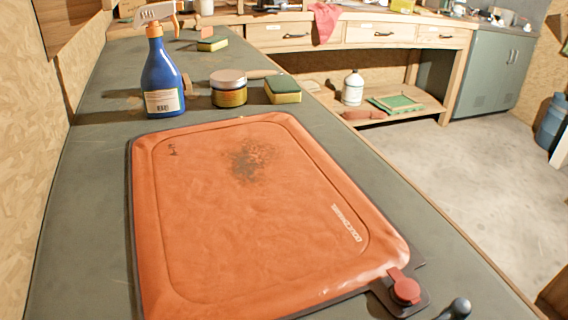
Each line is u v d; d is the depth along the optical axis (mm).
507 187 1858
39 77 433
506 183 1894
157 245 348
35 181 375
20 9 373
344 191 440
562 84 2248
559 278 1084
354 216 401
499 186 1865
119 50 1054
